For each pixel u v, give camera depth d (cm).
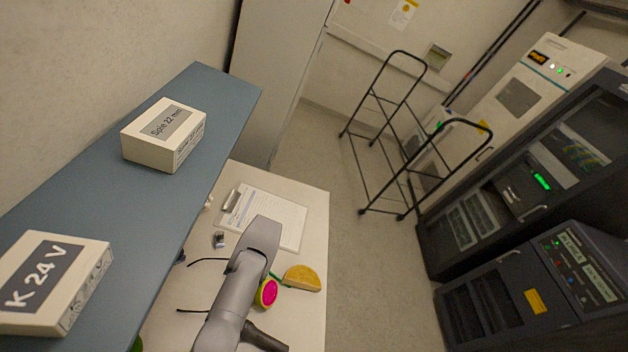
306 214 105.1
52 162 34.5
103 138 42.3
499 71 308.9
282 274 83.8
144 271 32.1
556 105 171.1
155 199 39.0
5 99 25.7
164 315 63.7
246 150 127.2
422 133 333.7
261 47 93.5
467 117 257.5
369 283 196.9
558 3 260.2
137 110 49.5
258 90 73.7
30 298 23.3
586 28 246.9
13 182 29.9
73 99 34.1
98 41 34.7
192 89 61.1
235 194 95.6
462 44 289.7
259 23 88.1
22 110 27.8
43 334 24.3
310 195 114.0
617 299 114.5
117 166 40.0
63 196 34.0
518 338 144.5
